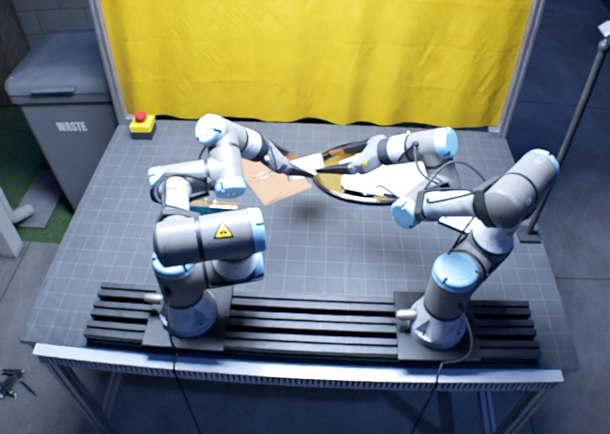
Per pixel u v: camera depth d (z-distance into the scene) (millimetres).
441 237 1390
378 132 1721
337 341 1124
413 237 1391
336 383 1129
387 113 1715
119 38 1586
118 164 1613
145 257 1345
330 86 1675
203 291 1109
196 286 1035
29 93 1907
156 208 1473
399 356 1088
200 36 1557
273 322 1159
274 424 1832
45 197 2666
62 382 1339
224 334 1130
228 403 1890
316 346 1115
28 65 1947
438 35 1520
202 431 1809
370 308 1184
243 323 1157
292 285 1282
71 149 2165
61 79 1882
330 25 1527
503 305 1183
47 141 2131
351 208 1470
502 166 1600
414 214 984
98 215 1454
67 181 2323
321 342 1124
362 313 1190
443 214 956
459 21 1480
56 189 2710
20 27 3175
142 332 1146
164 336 1125
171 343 1025
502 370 1109
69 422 1815
